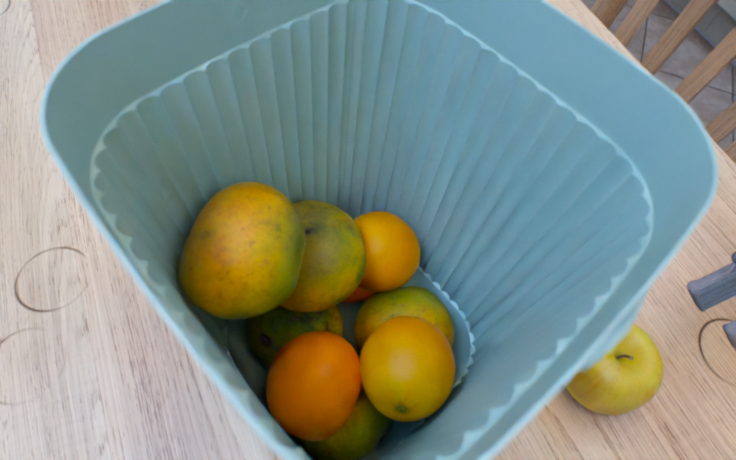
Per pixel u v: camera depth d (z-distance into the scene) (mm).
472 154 318
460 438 171
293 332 369
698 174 194
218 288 258
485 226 345
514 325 338
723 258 523
